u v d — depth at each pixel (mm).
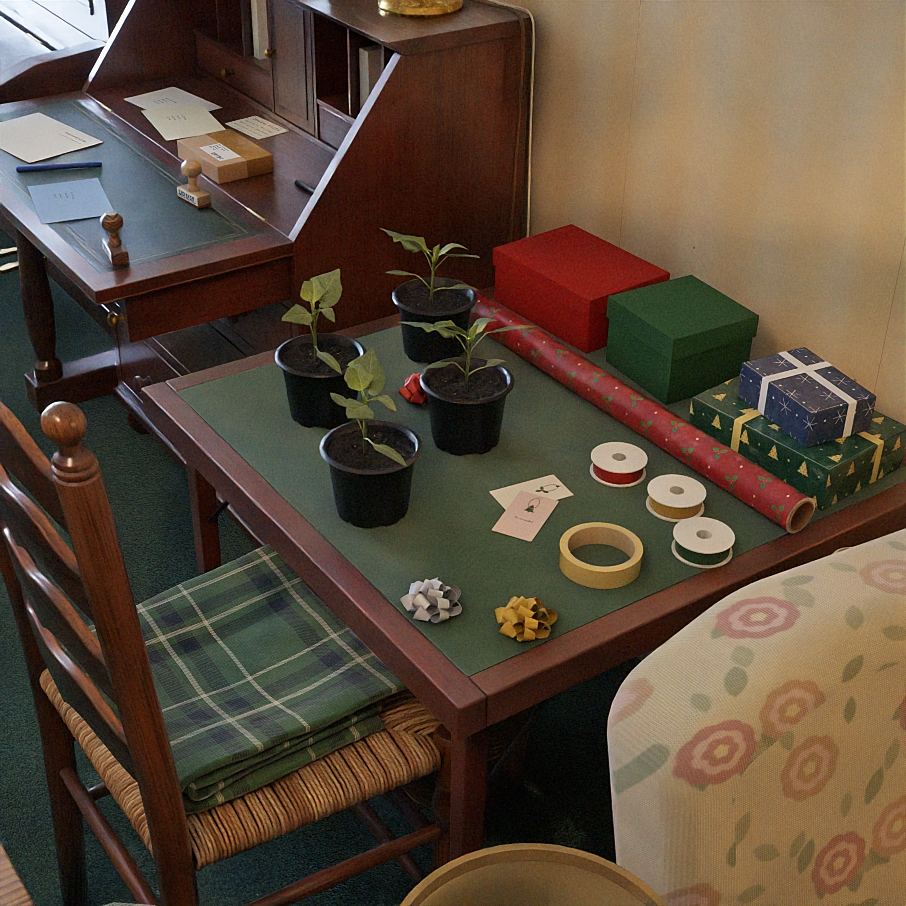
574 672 1500
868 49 1756
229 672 1733
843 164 1843
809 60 1838
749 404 1809
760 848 1223
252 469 1772
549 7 2242
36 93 2780
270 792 1621
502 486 1751
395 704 1746
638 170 2181
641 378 1957
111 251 2089
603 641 1507
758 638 1229
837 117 1828
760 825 1214
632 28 2098
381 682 1705
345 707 1664
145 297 2101
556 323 2073
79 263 2101
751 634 1236
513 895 925
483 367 1787
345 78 2493
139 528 2842
